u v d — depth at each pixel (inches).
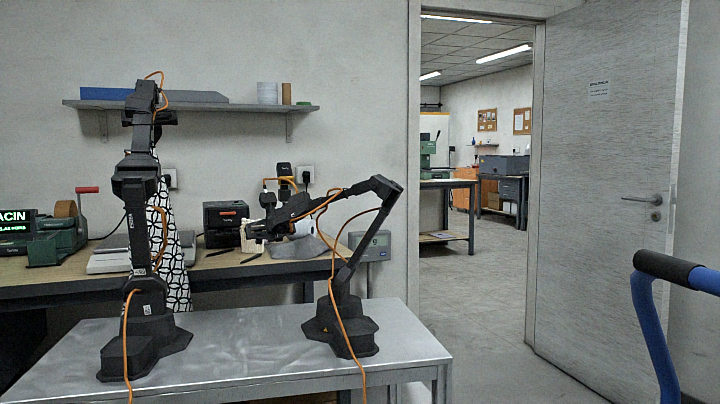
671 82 78.49
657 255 21.72
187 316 56.68
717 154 84.10
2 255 68.76
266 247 74.40
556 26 104.11
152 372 42.62
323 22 91.05
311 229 79.76
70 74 78.26
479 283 174.93
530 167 117.38
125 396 39.53
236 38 86.17
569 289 103.30
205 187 87.04
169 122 55.50
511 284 173.47
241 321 54.97
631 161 86.63
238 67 86.80
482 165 320.18
